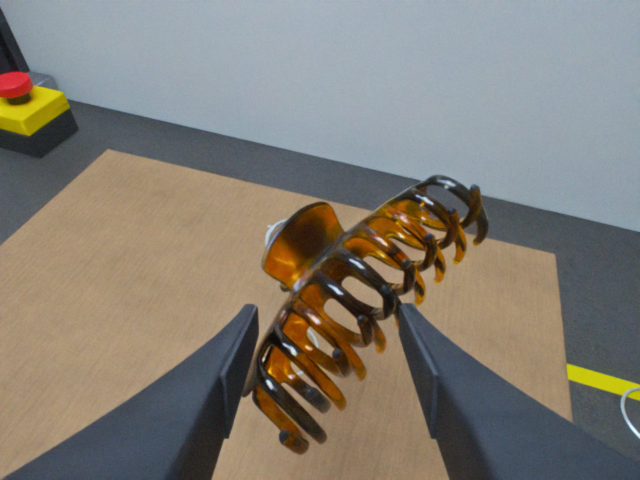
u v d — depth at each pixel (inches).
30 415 11.74
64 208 17.40
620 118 15.06
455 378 3.80
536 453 2.80
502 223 17.97
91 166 19.32
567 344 14.09
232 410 4.28
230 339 4.71
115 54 20.32
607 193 17.18
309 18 16.17
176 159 20.18
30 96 19.50
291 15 16.31
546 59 14.52
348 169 20.12
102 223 16.89
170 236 16.55
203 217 17.33
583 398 12.83
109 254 15.82
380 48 16.10
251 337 5.38
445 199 18.89
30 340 13.30
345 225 17.30
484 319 14.45
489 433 3.03
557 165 17.05
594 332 14.45
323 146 20.16
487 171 18.27
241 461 11.16
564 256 16.80
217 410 3.85
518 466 2.69
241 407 12.13
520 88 15.46
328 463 11.20
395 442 11.62
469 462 3.07
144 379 12.58
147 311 14.19
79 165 19.62
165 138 21.32
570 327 14.55
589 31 13.55
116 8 18.55
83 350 13.14
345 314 14.39
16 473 2.68
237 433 11.64
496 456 2.80
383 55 16.25
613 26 13.25
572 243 17.31
